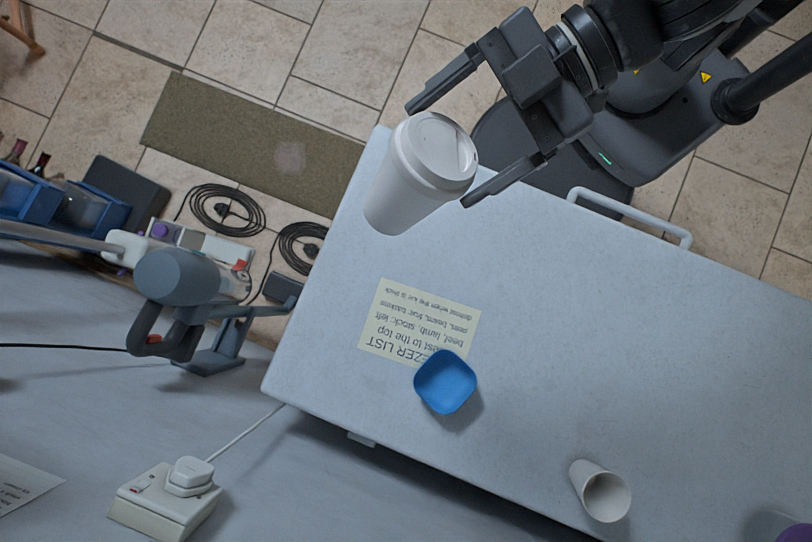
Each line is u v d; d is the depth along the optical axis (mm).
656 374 807
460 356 810
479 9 1754
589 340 812
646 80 730
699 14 313
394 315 815
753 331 813
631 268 822
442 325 814
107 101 1727
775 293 818
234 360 1162
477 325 814
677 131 813
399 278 821
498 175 392
